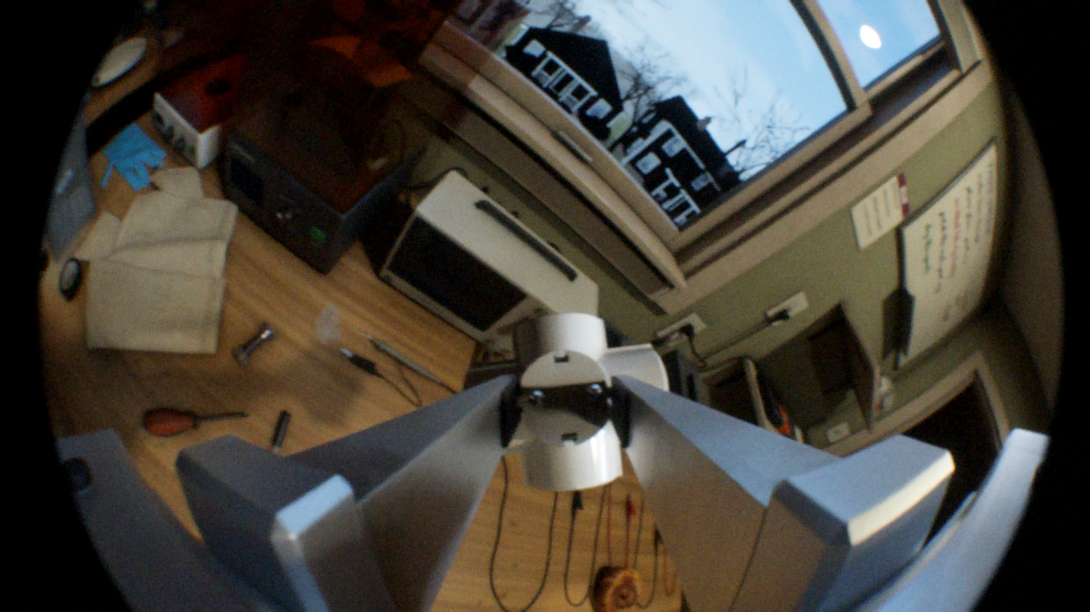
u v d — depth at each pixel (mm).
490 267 393
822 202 453
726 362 837
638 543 517
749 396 977
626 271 652
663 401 76
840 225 487
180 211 203
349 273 401
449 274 406
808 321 695
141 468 85
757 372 839
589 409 115
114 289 96
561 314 146
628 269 647
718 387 941
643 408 79
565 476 124
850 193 418
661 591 485
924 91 192
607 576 405
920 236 411
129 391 103
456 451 56
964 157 204
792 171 476
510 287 411
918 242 424
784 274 608
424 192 584
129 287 120
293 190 268
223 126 235
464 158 528
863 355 542
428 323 463
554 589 363
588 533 462
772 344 776
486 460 78
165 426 126
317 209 287
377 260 445
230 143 214
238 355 227
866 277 555
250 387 240
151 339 139
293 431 259
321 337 334
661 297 690
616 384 113
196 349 191
